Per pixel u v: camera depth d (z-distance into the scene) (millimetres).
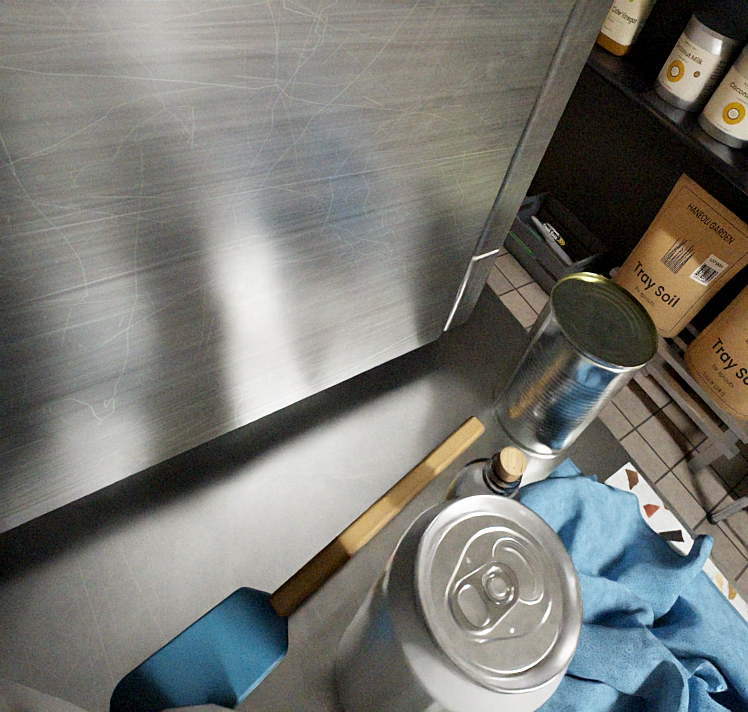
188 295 208
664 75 1400
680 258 1530
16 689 117
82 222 160
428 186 248
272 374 288
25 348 181
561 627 156
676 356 1657
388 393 389
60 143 140
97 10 124
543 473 381
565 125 1993
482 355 433
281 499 324
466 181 263
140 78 140
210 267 205
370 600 192
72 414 218
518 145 274
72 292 176
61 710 126
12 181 140
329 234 232
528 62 226
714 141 1334
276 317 253
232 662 262
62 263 166
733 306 1491
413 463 360
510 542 166
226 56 149
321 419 363
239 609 277
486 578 156
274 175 191
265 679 268
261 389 292
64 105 134
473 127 236
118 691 245
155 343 217
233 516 311
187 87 149
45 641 255
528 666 145
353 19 164
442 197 261
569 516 334
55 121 136
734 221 1443
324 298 265
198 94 153
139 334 208
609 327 325
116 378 218
